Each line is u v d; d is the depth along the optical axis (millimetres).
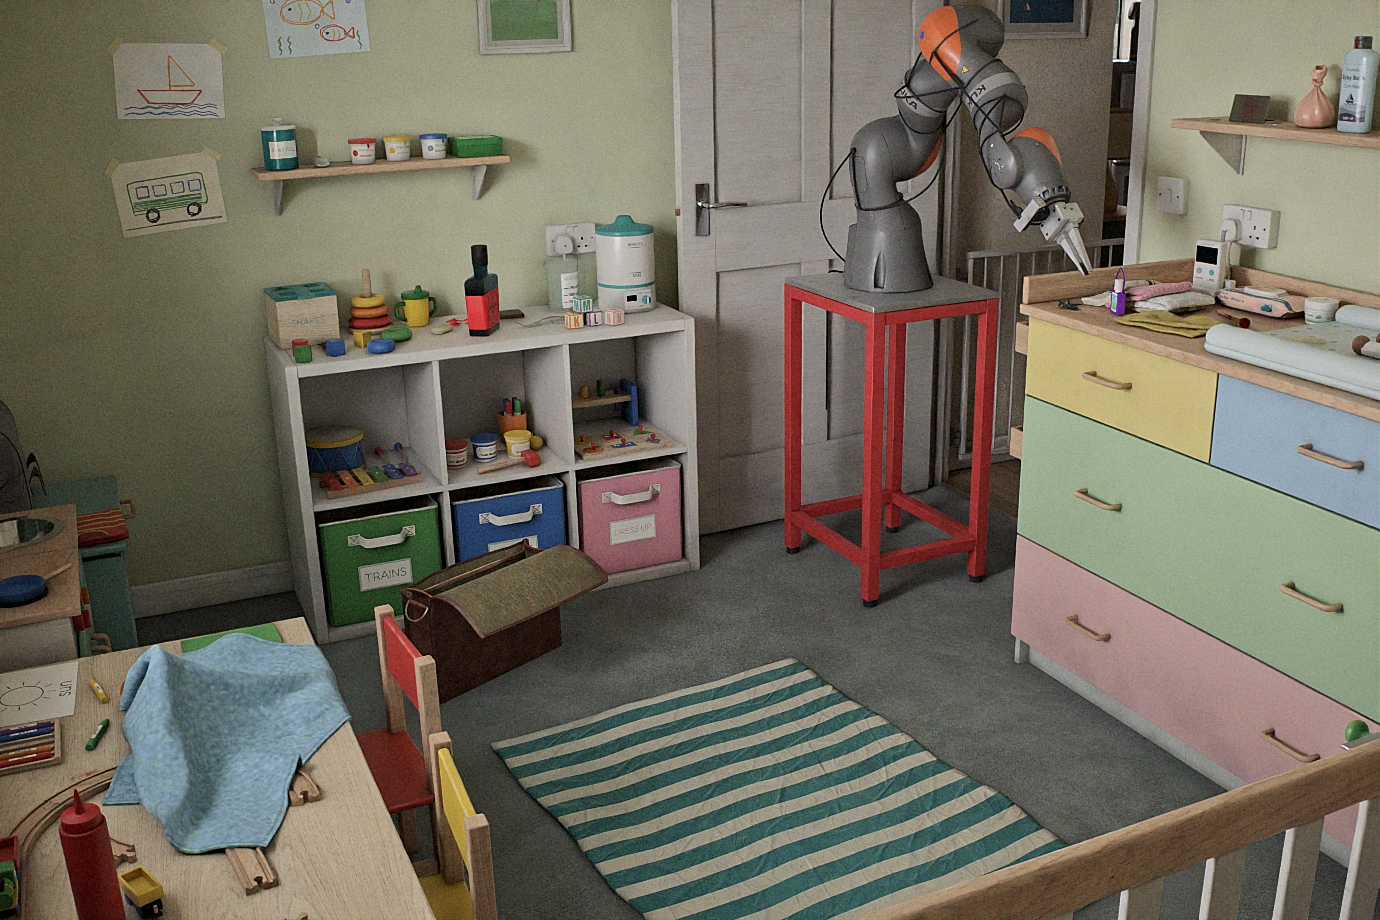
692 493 3837
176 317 3497
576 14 3719
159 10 3275
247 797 1939
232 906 1702
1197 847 1089
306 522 3385
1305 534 2406
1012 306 4636
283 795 1933
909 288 3547
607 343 4008
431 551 3572
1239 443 2521
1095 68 4507
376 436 3789
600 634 3524
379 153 3600
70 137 3270
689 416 3763
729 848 2593
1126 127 4804
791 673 3270
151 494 3595
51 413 3430
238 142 3441
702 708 3118
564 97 3771
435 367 3417
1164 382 2681
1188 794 2741
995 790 2744
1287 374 2423
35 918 1678
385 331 3491
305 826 1874
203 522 3675
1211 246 3008
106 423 3495
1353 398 2268
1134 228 3423
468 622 2995
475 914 1826
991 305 3536
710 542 4121
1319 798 1143
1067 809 2703
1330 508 2346
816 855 2565
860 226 3581
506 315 3718
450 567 3275
